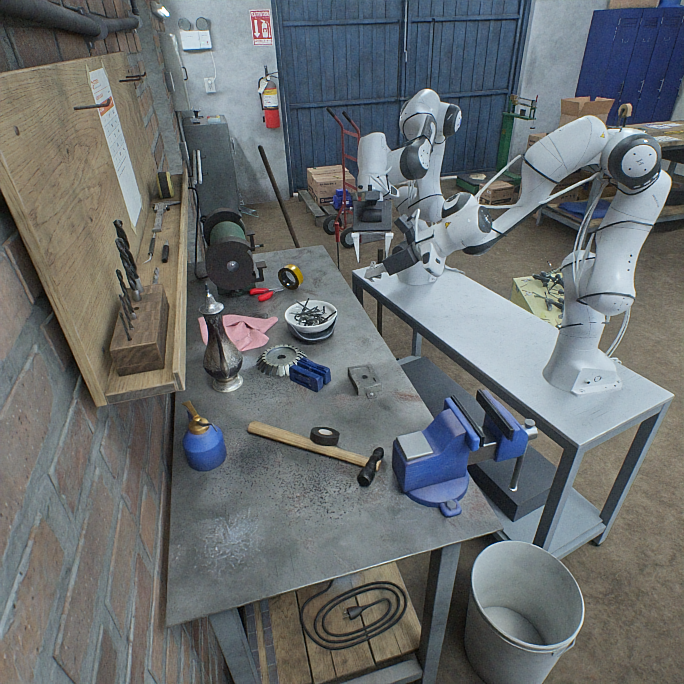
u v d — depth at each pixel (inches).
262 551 33.63
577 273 48.88
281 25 187.85
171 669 31.34
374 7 194.06
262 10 179.95
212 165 182.77
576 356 52.68
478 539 71.41
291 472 39.61
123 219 36.20
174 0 171.28
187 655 36.33
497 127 236.84
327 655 51.73
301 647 52.49
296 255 78.47
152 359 25.09
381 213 52.07
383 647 52.22
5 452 16.06
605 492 77.82
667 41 212.12
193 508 36.89
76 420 22.76
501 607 62.79
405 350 114.18
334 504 36.78
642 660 57.19
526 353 61.27
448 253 47.35
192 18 175.50
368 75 207.63
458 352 62.01
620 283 45.12
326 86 205.40
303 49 195.53
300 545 33.93
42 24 29.26
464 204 46.30
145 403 37.74
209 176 184.62
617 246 45.33
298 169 221.18
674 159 161.93
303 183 224.95
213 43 181.38
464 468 36.81
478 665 55.29
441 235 46.16
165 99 123.91
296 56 195.85
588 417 50.96
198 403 47.47
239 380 49.97
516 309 70.87
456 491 36.47
